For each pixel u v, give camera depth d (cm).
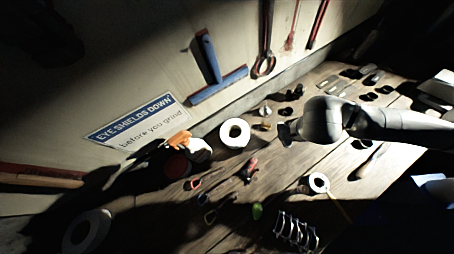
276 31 46.7
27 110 26.2
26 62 22.2
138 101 37.2
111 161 46.9
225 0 31.6
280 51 55.3
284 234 49.0
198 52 36.8
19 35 18.6
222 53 41.1
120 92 33.1
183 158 61.2
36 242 58.2
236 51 43.4
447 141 22.6
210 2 30.3
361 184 53.1
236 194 55.3
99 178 49.5
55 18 19.8
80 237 56.1
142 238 54.6
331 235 47.1
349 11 62.2
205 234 52.3
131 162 52.9
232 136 71.4
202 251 49.9
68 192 46.1
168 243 52.6
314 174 55.2
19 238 51.1
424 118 23.0
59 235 63.8
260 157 63.9
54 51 21.4
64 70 25.2
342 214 49.4
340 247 108.3
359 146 59.9
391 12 94.1
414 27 111.8
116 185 60.9
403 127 23.1
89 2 21.4
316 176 54.7
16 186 35.2
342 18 63.1
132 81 32.8
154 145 53.3
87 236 53.0
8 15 17.1
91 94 30.1
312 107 26.5
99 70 28.0
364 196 51.1
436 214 109.8
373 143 59.8
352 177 54.7
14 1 16.6
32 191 38.6
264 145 67.0
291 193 54.9
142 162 56.6
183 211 57.3
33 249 60.4
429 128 22.6
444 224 106.4
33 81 24.0
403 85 72.0
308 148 62.8
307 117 27.2
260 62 51.3
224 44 39.4
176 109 46.1
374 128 23.9
